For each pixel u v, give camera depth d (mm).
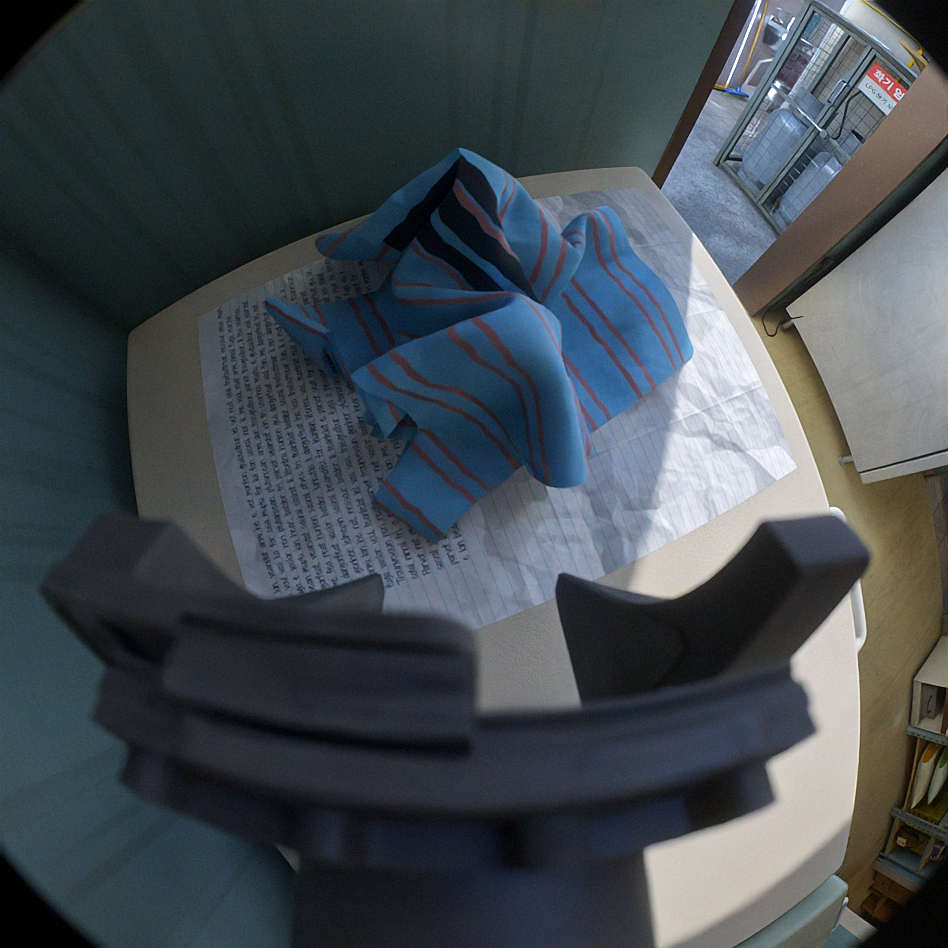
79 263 211
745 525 244
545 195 292
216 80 146
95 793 111
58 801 77
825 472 1143
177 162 195
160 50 94
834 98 576
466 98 254
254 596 61
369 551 235
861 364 898
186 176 213
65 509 202
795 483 251
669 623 67
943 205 331
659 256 283
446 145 306
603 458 250
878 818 781
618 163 385
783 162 1051
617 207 292
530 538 239
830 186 636
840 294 876
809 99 737
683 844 194
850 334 901
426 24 168
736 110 1640
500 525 240
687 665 59
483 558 236
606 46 209
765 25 980
